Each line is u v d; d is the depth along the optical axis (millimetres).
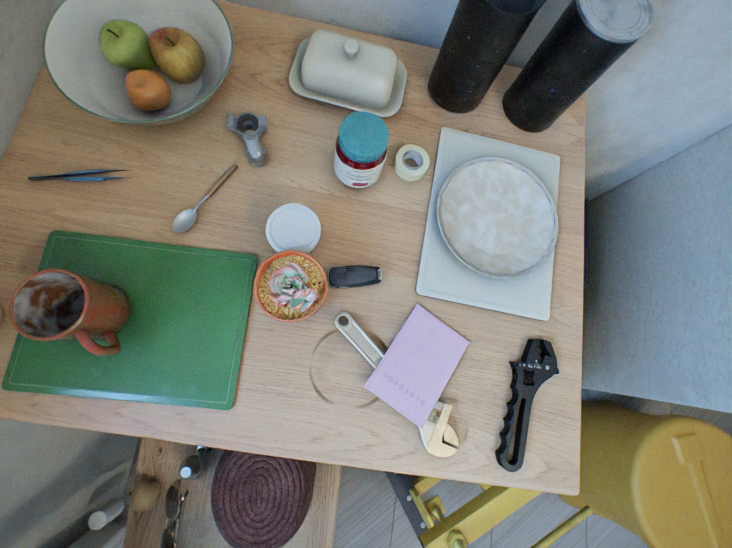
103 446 934
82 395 463
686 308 774
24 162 523
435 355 519
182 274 508
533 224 579
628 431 980
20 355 464
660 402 1335
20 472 676
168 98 540
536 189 585
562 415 532
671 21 568
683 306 781
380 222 565
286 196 557
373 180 547
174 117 492
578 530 1208
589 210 1142
